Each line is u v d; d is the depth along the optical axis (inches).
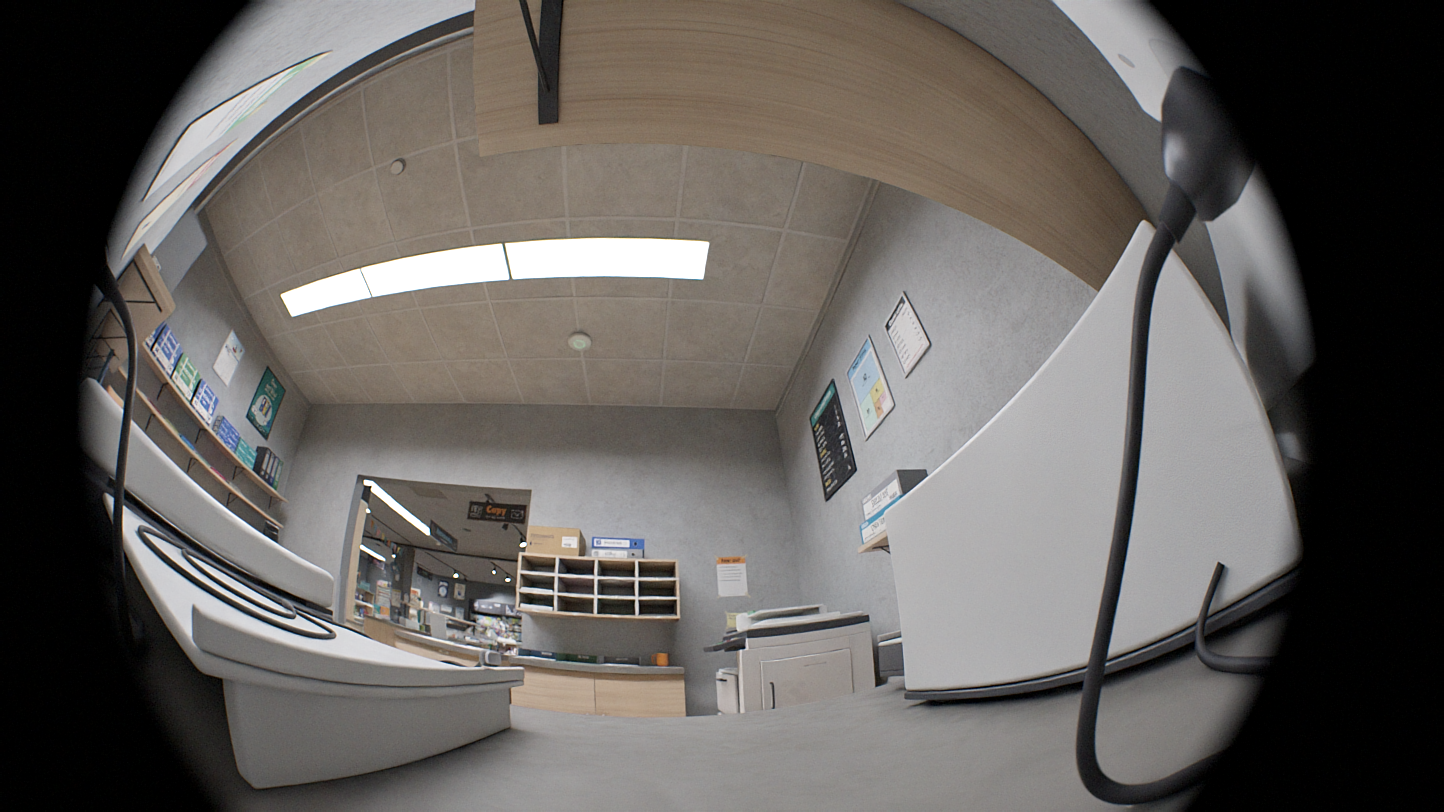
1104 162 8.17
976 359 47.17
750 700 56.73
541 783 5.27
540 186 69.02
